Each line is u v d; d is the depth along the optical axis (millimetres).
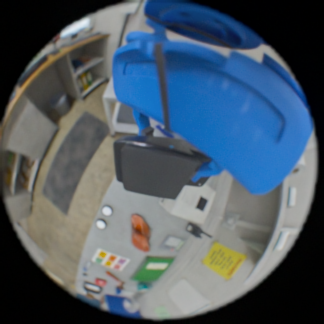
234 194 395
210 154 61
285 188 81
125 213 374
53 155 761
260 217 194
